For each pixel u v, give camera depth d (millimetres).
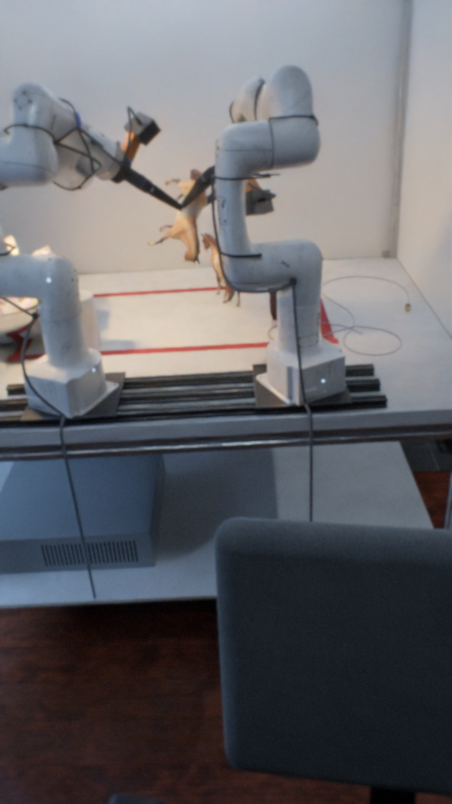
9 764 1537
